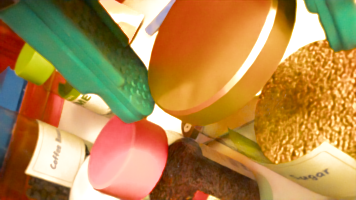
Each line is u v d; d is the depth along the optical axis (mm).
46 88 549
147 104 194
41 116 532
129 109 184
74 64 164
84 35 159
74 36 157
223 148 324
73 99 425
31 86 542
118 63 182
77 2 167
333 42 157
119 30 185
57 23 152
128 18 489
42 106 537
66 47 159
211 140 322
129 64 188
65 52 160
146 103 192
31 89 539
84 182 318
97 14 177
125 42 188
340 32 153
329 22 151
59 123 562
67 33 155
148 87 200
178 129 374
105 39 177
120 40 187
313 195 255
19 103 572
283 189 272
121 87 176
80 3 170
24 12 147
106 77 171
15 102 566
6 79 570
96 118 493
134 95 186
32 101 531
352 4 147
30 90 539
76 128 521
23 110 527
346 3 145
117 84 174
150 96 197
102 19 179
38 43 157
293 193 265
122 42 188
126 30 492
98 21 178
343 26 151
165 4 480
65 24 153
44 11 148
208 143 336
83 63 165
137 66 196
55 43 157
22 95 579
